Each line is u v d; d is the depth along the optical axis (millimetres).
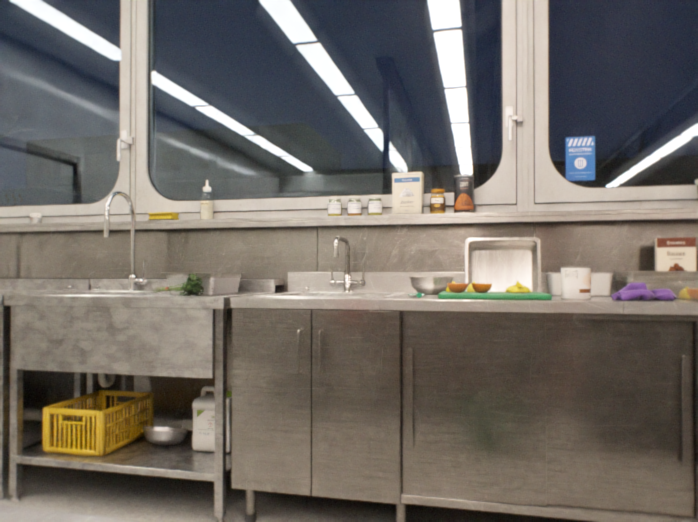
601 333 1965
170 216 2967
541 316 1984
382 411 2086
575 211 2479
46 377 3226
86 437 2694
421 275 2727
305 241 2882
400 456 2091
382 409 2086
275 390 2183
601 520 1931
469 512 2363
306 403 2153
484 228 2680
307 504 2443
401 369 2101
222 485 2241
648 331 1931
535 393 1994
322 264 2860
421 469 2081
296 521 2276
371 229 2805
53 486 2647
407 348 2099
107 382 2685
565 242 2596
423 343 2086
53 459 2422
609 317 1933
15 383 2469
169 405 3046
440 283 2471
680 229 2488
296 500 2486
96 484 2673
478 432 2037
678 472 1905
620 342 1951
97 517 314
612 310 1903
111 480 2724
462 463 2048
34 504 2441
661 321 1922
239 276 2698
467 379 2048
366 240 2810
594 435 1966
